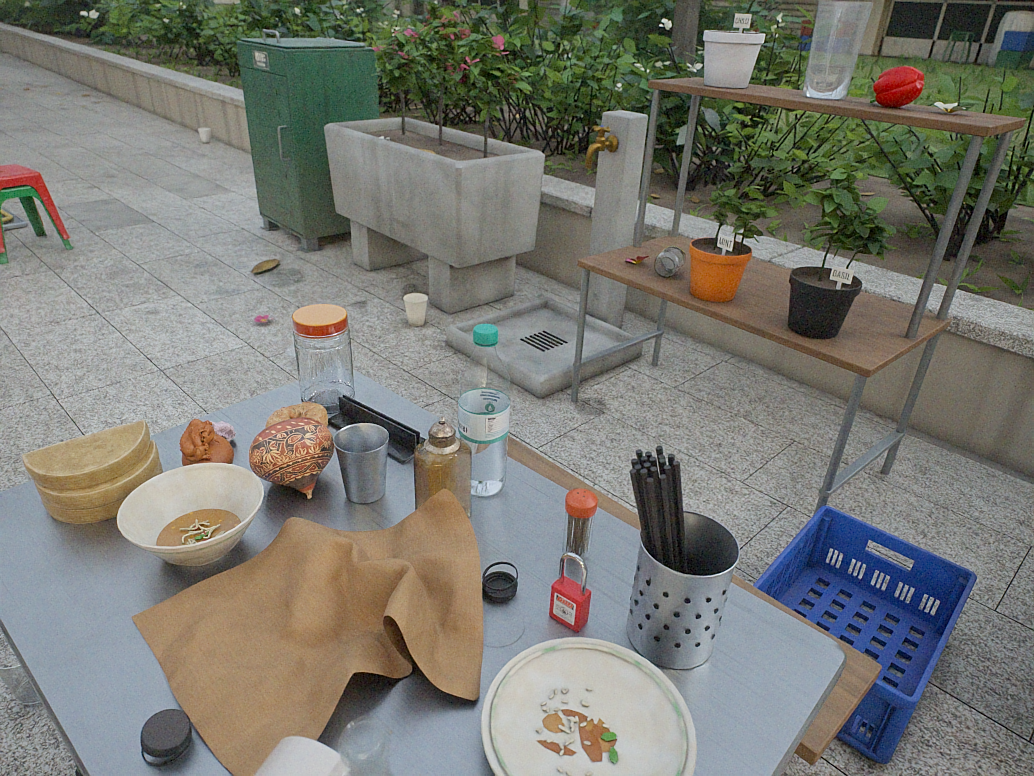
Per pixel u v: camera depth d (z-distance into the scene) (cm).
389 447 102.1
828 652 73.3
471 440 88.8
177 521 84.6
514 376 227.6
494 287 286.6
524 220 270.0
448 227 254.4
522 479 97.5
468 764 61.2
